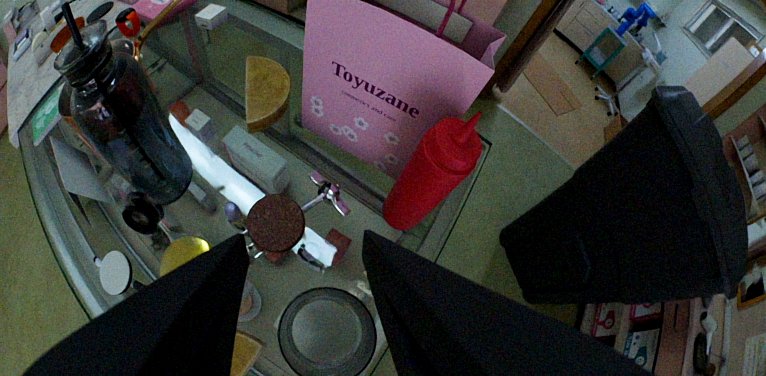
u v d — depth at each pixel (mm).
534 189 1727
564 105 2282
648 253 619
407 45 220
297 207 306
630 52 2528
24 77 233
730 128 794
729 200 361
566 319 1418
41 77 261
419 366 52
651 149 545
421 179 255
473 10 1117
